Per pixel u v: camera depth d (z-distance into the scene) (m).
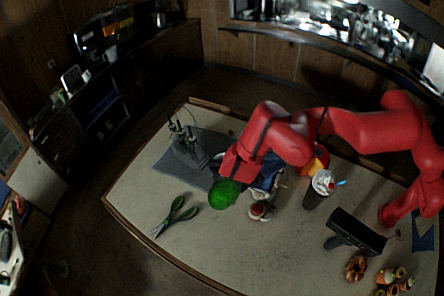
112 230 1.283
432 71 1.441
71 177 1.296
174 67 2.262
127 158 1.771
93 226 1.276
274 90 2.413
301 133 0.352
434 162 0.221
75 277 0.901
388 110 0.278
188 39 2.228
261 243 0.606
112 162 1.740
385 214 0.588
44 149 0.919
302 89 2.416
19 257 0.347
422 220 0.541
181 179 0.766
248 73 2.644
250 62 2.481
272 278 0.523
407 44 2.255
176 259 0.564
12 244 0.369
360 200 0.677
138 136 1.960
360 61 1.435
